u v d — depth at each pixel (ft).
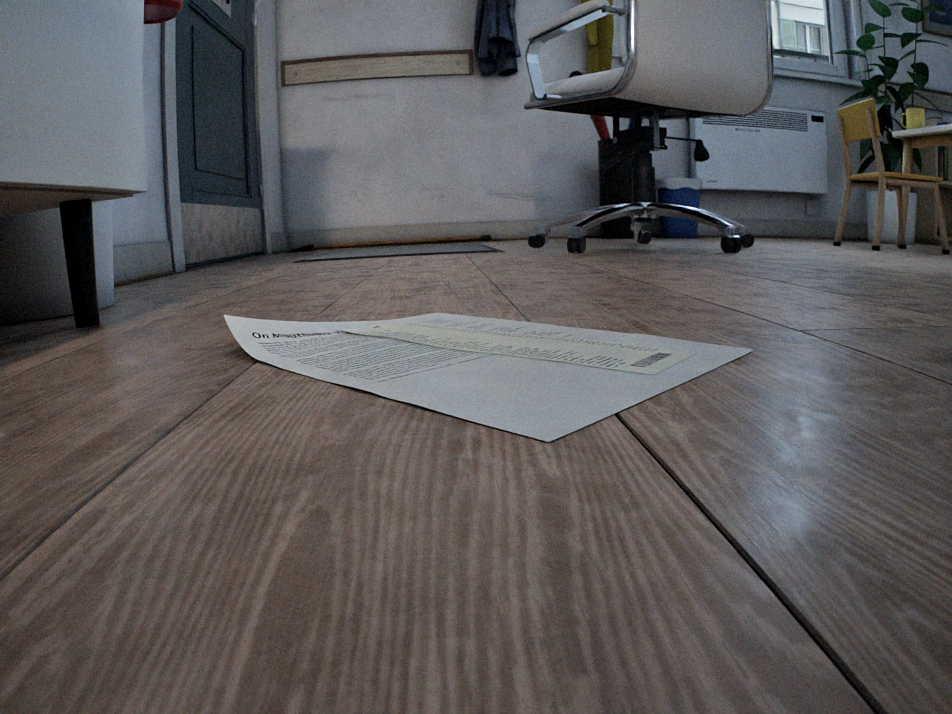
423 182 9.650
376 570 0.480
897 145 8.697
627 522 0.542
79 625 0.389
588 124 9.580
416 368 1.160
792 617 0.384
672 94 4.741
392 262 4.780
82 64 1.601
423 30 9.090
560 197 9.826
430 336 1.471
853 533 0.483
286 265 5.258
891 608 0.373
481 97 9.393
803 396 0.891
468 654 0.376
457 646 0.385
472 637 0.394
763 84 4.969
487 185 9.719
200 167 6.083
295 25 8.935
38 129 1.412
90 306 2.041
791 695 0.311
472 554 0.501
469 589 0.451
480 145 9.568
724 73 4.734
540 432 0.786
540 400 0.926
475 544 0.518
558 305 1.971
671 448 0.714
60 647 0.362
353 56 9.058
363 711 0.326
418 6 8.992
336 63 9.081
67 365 1.353
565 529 0.537
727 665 0.346
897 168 9.982
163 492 0.631
